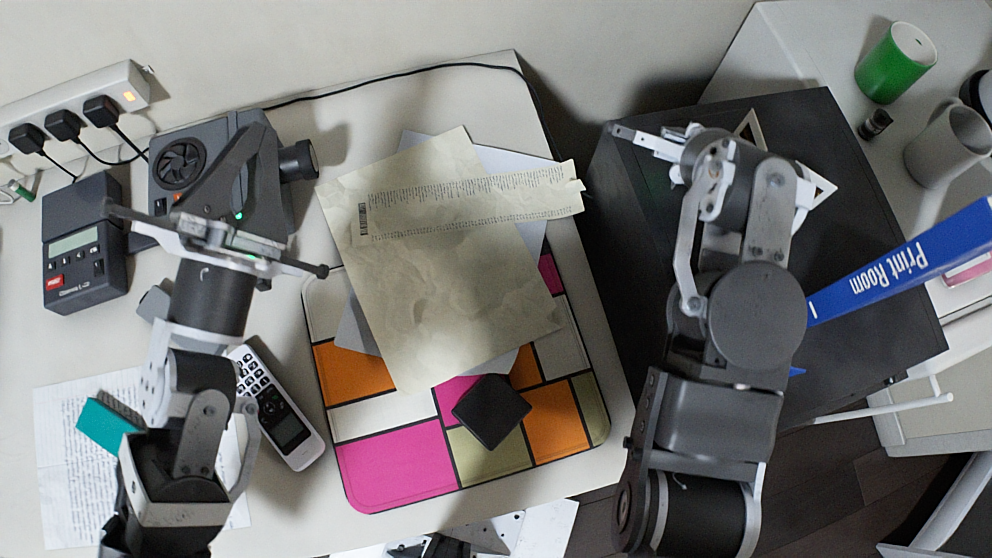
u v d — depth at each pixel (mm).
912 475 1285
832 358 469
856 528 1242
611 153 557
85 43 520
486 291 629
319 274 423
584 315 625
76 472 548
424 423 580
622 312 642
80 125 585
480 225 654
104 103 557
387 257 640
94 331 606
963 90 660
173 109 674
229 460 563
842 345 473
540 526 828
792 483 1287
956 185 618
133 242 635
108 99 567
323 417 582
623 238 582
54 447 556
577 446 575
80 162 686
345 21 626
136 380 588
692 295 302
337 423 578
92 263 588
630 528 301
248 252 374
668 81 924
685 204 303
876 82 628
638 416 342
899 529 1236
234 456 564
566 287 636
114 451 540
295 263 405
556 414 586
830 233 511
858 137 636
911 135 642
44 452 553
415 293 626
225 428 360
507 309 622
